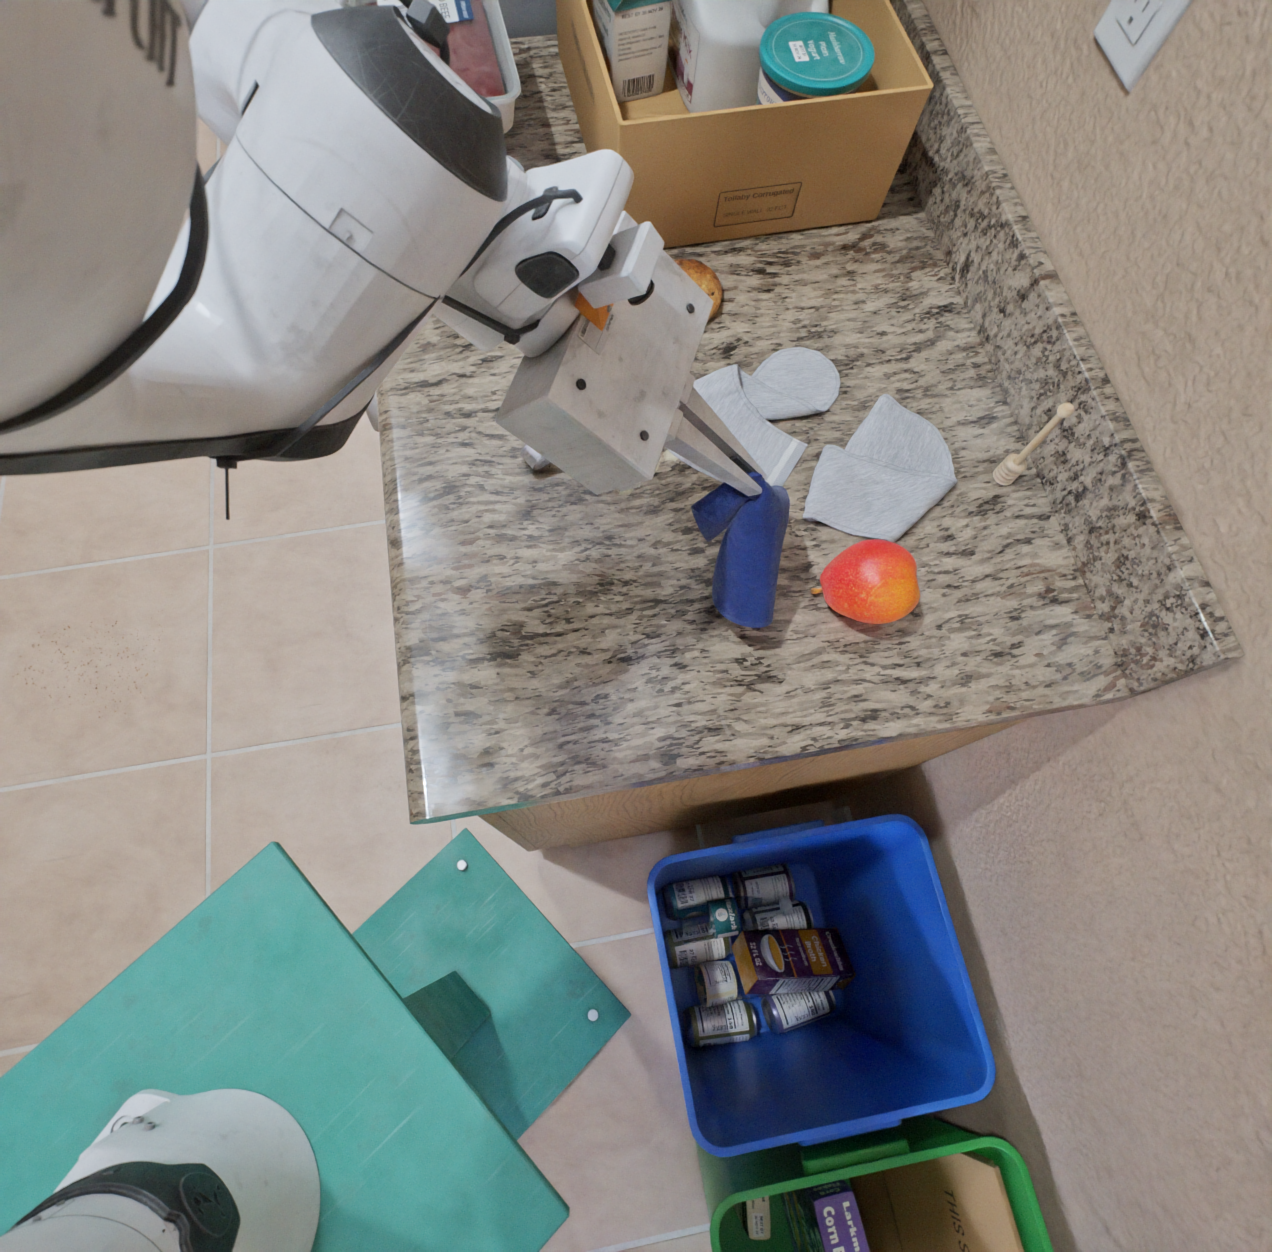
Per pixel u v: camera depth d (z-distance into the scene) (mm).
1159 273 575
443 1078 526
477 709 626
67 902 1406
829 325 776
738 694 636
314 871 1436
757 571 578
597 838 1359
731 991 1310
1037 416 705
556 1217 500
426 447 713
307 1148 506
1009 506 706
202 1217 395
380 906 1418
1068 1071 853
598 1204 1262
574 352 412
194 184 155
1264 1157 608
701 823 1473
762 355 760
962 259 779
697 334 474
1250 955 590
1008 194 709
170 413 231
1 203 93
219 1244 398
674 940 1348
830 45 724
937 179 800
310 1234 488
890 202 840
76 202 104
